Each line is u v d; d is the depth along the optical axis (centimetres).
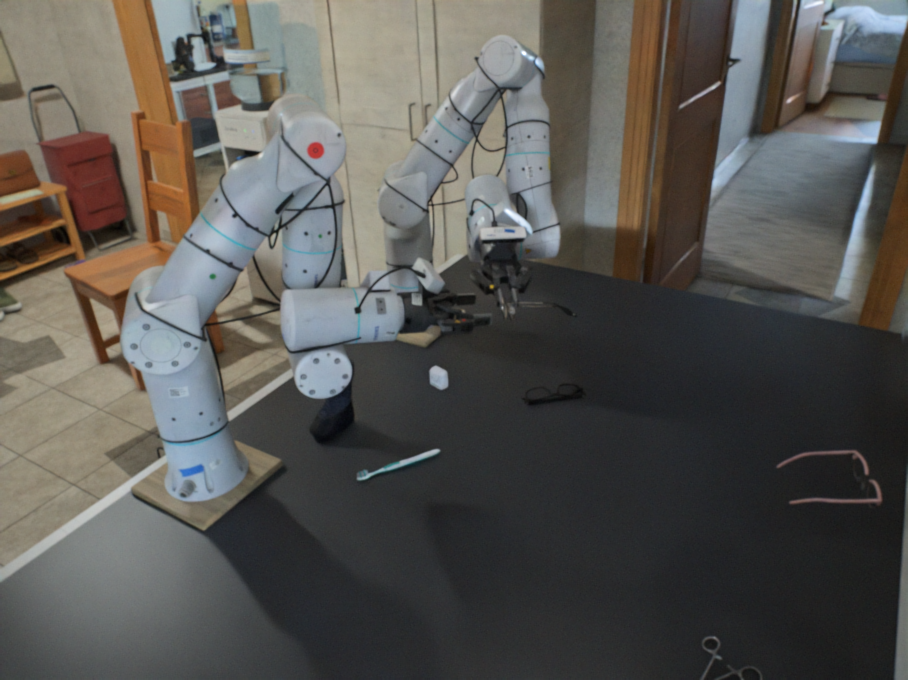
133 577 118.5
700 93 299.2
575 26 239.6
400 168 164.5
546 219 159.4
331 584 115.6
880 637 103.2
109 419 280.2
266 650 105.2
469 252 160.7
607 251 292.8
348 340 118.5
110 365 317.1
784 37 591.9
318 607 111.6
